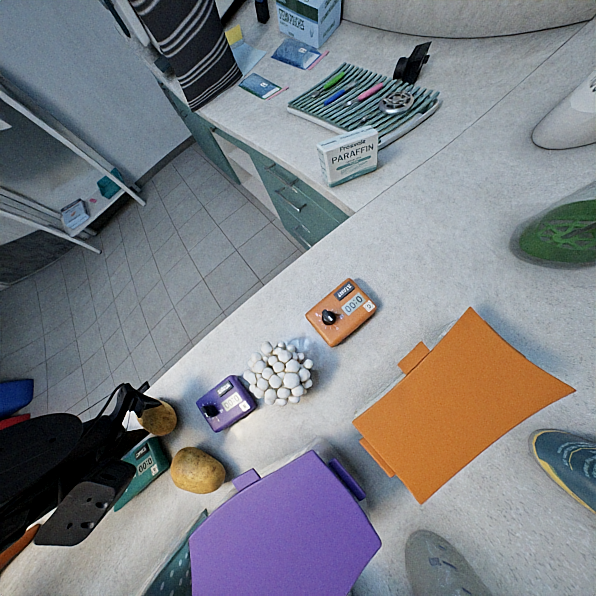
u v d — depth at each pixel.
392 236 0.432
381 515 0.295
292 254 1.493
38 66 1.538
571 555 0.266
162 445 0.404
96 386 1.563
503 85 0.486
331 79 0.601
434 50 0.577
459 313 0.362
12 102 1.334
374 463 0.321
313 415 0.370
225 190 1.821
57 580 0.380
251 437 0.377
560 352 0.310
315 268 0.447
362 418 0.259
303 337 0.414
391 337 0.380
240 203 1.729
